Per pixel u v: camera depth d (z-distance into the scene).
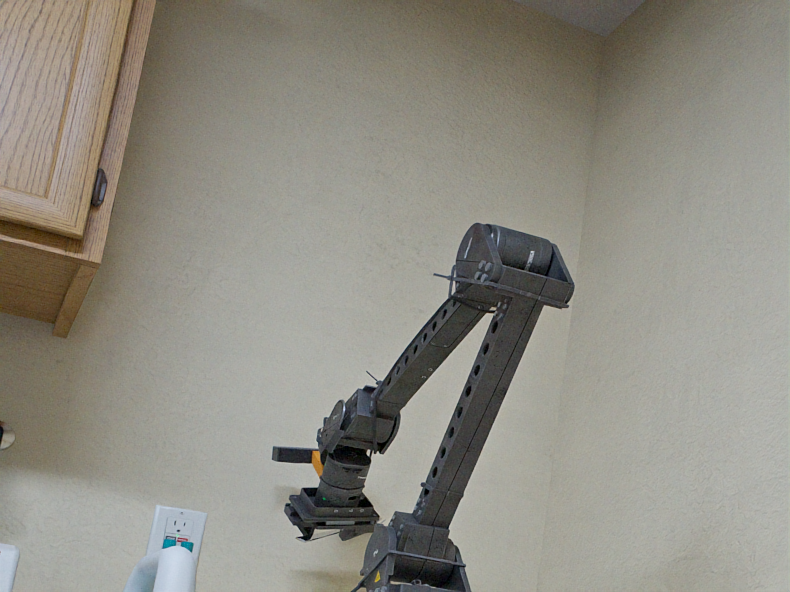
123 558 1.568
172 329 1.648
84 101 1.311
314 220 1.772
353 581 1.708
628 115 1.932
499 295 1.172
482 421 1.131
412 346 1.322
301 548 1.681
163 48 1.709
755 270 1.504
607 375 1.794
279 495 1.678
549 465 1.890
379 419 1.428
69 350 1.580
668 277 1.697
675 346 1.636
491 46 1.968
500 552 1.825
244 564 1.640
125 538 1.573
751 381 1.456
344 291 1.776
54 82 1.309
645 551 1.585
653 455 1.622
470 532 1.807
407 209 1.847
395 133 1.859
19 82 1.292
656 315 1.702
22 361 1.551
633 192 1.855
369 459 1.518
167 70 1.706
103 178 1.324
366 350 1.777
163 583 1.055
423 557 1.167
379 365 1.782
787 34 1.565
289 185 1.763
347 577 1.705
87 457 1.568
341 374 1.752
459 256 1.156
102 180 1.317
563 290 1.084
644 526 1.601
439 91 1.908
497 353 1.098
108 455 1.580
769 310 1.457
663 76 1.853
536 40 2.011
